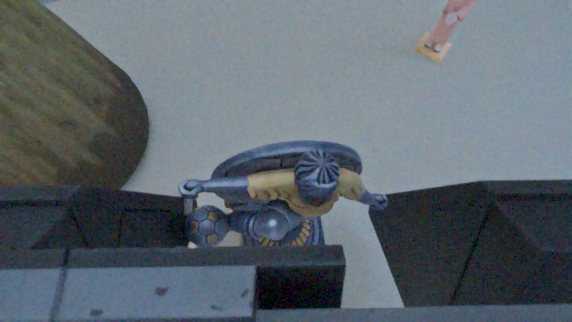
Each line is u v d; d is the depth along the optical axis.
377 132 0.356
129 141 0.291
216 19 0.416
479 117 0.369
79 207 0.066
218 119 0.356
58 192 0.065
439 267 0.088
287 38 0.407
